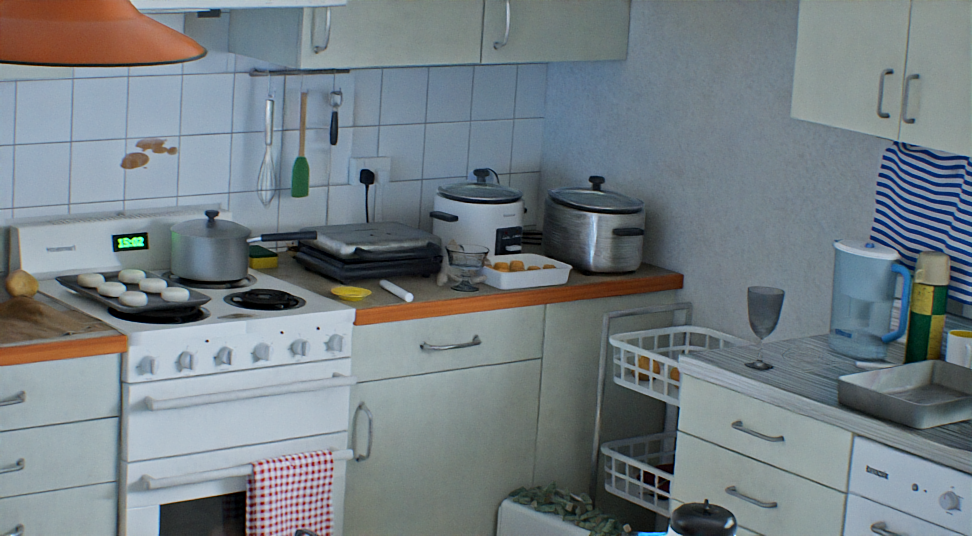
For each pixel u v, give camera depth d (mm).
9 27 2395
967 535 4344
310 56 5284
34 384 4696
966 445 4370
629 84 5919
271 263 5544
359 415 5261
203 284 5434
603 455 5788
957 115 4626
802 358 4990
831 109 4909
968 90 4597
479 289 5465
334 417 5183
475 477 5528
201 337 4907
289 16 5292
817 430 4649
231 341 4964
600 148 6032
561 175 6169
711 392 4896
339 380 5096
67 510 4810
